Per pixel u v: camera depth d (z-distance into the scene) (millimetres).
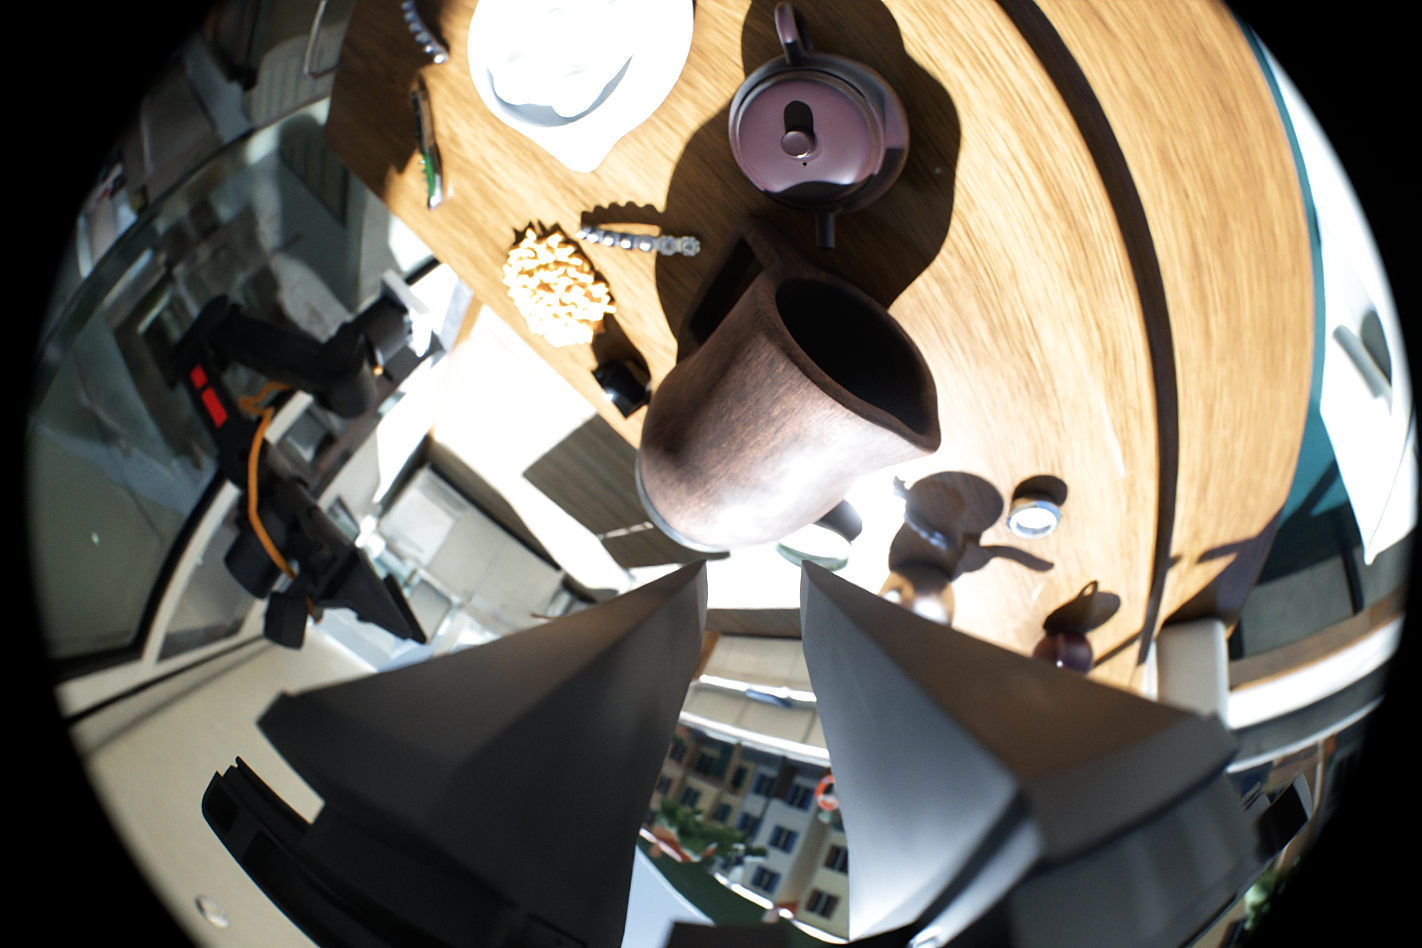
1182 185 106
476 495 3709
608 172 222
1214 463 215
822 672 69
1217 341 155
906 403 205
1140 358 169
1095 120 118
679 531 273
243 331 265
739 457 199
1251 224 79
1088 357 190
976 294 201
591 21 126
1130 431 205
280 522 246
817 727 2957
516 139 213
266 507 240
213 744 484
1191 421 211
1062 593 358
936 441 174
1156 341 193
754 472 201
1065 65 101
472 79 175
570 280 290
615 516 2747
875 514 386
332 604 231
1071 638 368
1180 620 368
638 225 249
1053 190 136
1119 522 261
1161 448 246
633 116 174
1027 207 150
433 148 223
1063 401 220
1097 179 117
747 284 258
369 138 220
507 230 281
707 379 201
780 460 191
